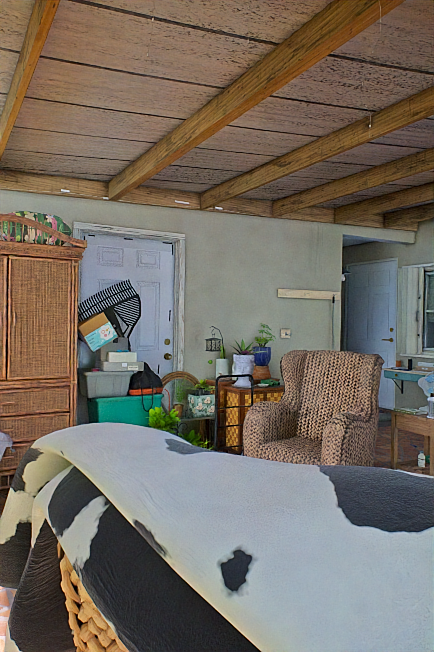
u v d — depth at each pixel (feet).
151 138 10.645
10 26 6.582
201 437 15.459
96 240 14.328
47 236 11.910
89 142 10.848
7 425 11.499
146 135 10.455
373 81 8.096
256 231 16.878
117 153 11.655
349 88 8.300
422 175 13.974
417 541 1.290
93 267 14.300
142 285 15.065
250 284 16.797
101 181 14.095
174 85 8.149
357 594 1.178
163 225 15.187
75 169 12.957
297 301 17.805
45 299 11.863
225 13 6.227
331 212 18.346
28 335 11.683
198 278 15.814
